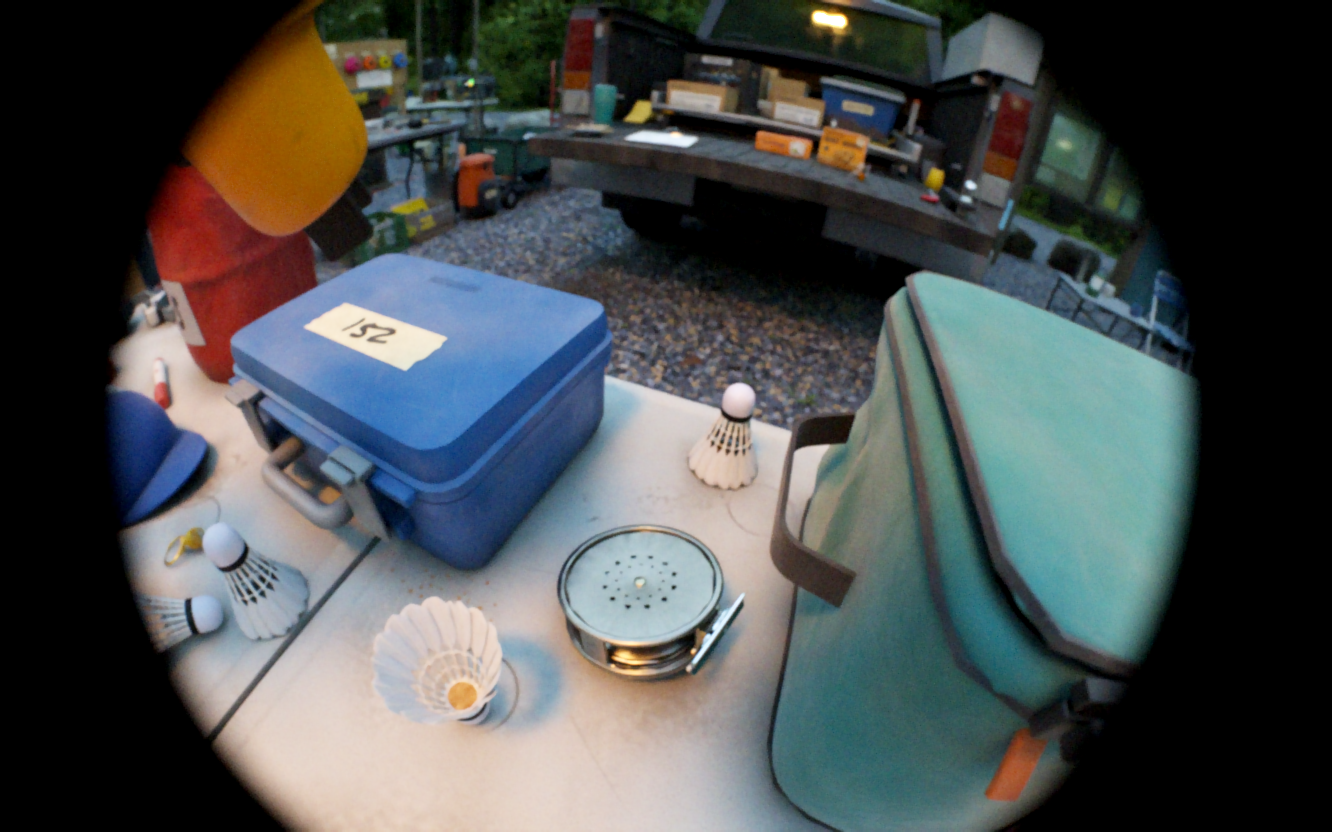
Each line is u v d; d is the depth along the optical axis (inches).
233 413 16.46
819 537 10.89
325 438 10.93
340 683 9.56
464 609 8.67
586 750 9.42
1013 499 4.53
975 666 3.95
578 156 59.24
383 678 7.41
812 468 17.41
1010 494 4.59
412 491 10.04
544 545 13.83
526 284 15.84
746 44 96.47
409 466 9.87
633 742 9.68
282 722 8.37
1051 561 3.85
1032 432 5.47
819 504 12.14
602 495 15.57
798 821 8.28
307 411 11.19
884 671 5.65
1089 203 125.99
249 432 15.75
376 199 147.15
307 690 9.18
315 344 12.13
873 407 9.57
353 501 10.70
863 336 90.47
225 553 8.66
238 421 16.13
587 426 16.42
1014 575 3.84
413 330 12.97
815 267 119.19
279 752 7.79
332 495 14.11
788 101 79.72
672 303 92.05
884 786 5.61
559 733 9.67
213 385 17.73
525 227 122.69
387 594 11.79
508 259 104.54
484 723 9.58
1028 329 8.34
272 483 11.52
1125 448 5.61
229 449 14.88
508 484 12.52
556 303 14.83
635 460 16.95
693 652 10.35
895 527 6.59
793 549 8.01
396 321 13.32
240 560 9.09
